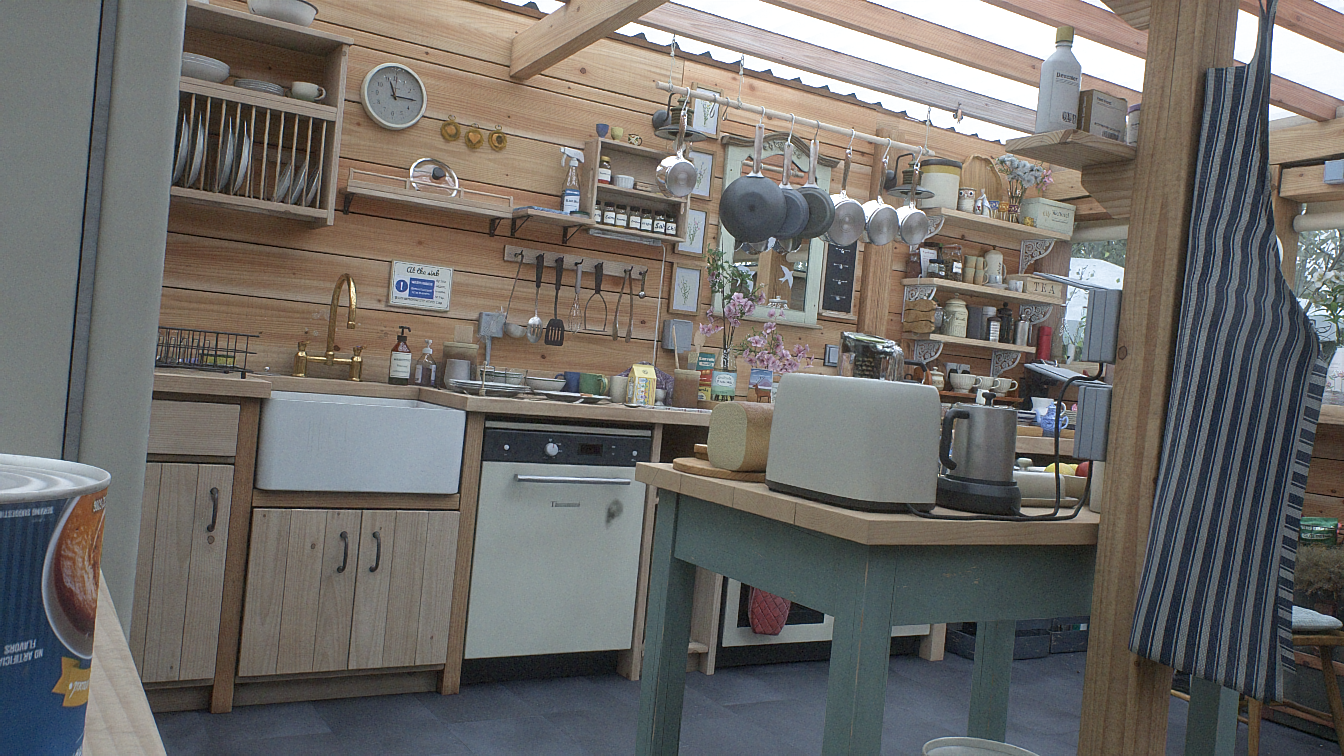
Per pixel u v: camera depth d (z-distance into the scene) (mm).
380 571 3209
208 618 2973
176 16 933
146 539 2883
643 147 4150
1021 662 4493
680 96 4358
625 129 4238
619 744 3067
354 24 3688
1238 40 3816
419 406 3634
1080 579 1781
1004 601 1691
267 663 3059
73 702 279
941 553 1616
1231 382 1536
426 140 3835
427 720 3117
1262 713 3972
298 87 3411
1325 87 4207
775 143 4563
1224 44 1655
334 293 3601
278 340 3617
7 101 873
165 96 931
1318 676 3820
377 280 3774
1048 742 3462
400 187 3797
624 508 3651
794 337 4719
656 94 4301
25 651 260
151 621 2900
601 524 3610
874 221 4280
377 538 3167
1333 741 3792
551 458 3498
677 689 2001
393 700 3264
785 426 1714
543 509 3498
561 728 3155
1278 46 3851
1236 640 1521
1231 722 2007
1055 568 1748
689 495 1872
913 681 4035
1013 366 5239
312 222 3612
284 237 3609
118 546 932
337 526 3137
